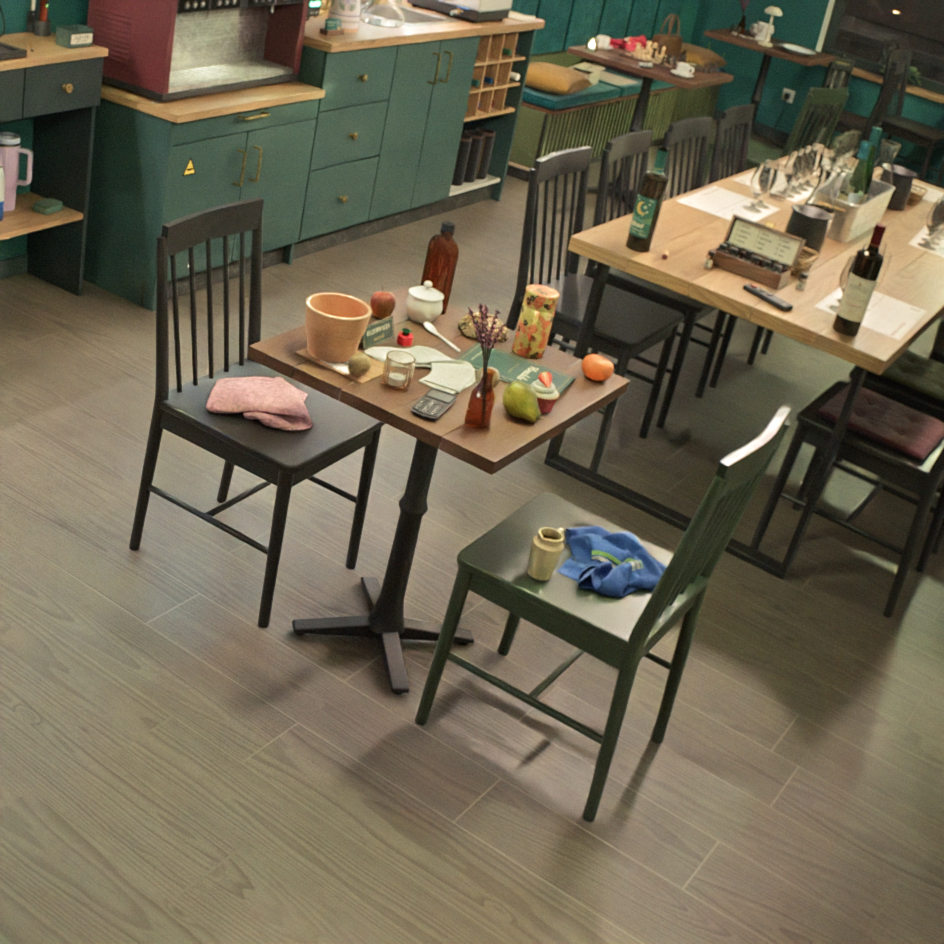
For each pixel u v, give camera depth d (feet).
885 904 8.487
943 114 25.616
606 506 12.830
